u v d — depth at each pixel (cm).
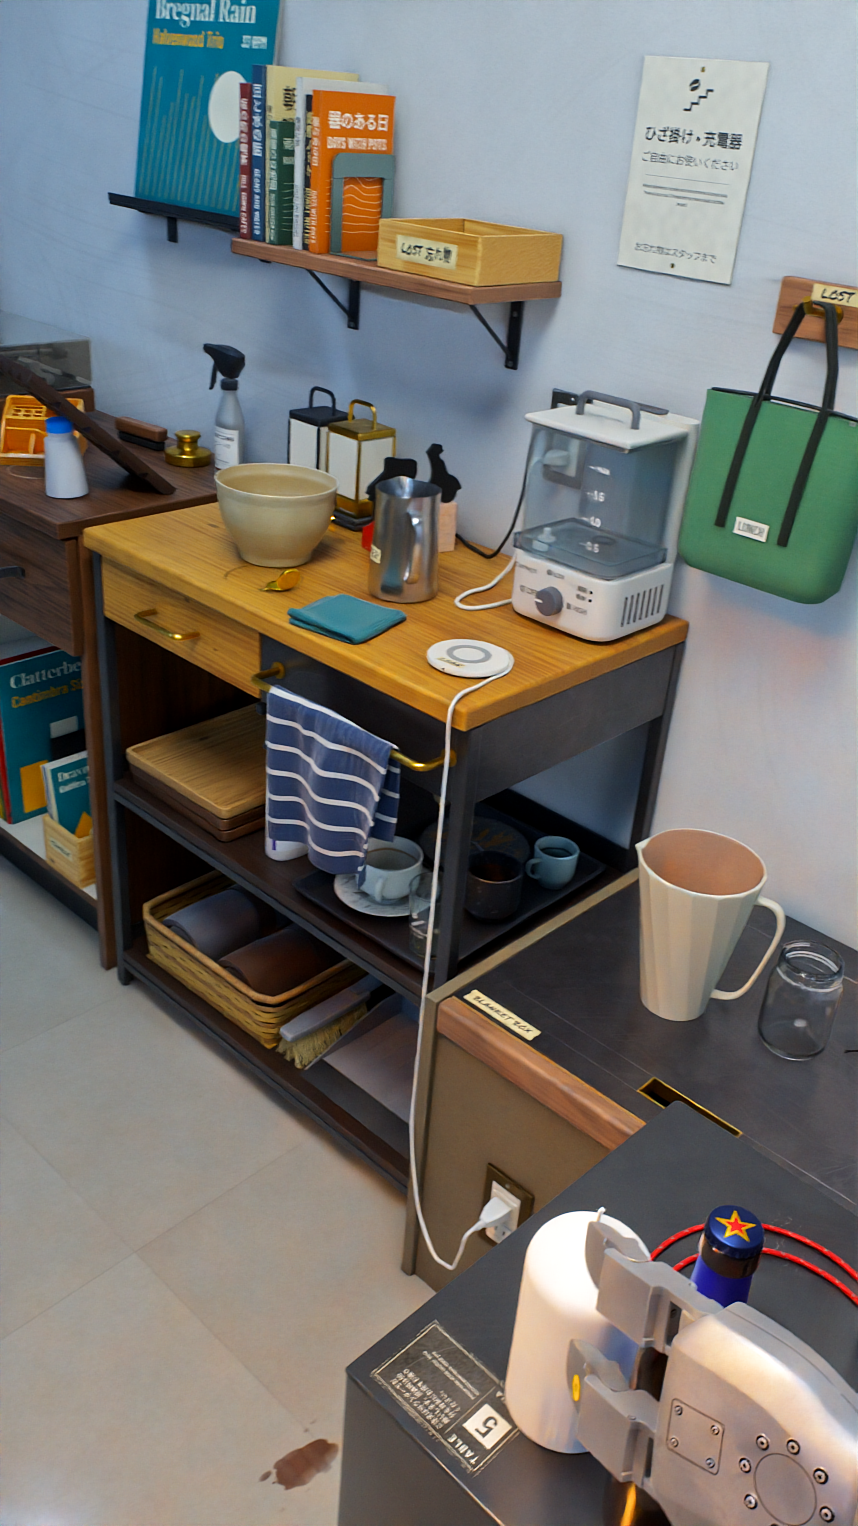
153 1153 179.5
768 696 155.2
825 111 129.2
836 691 148.5
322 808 145.3
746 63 132.9
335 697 148.0
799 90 130.4
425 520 153.1
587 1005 143.6
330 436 180.5
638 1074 134.0
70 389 217.5
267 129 163.4
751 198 137.4
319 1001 193.5
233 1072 195.2
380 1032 194.3
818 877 158.2
